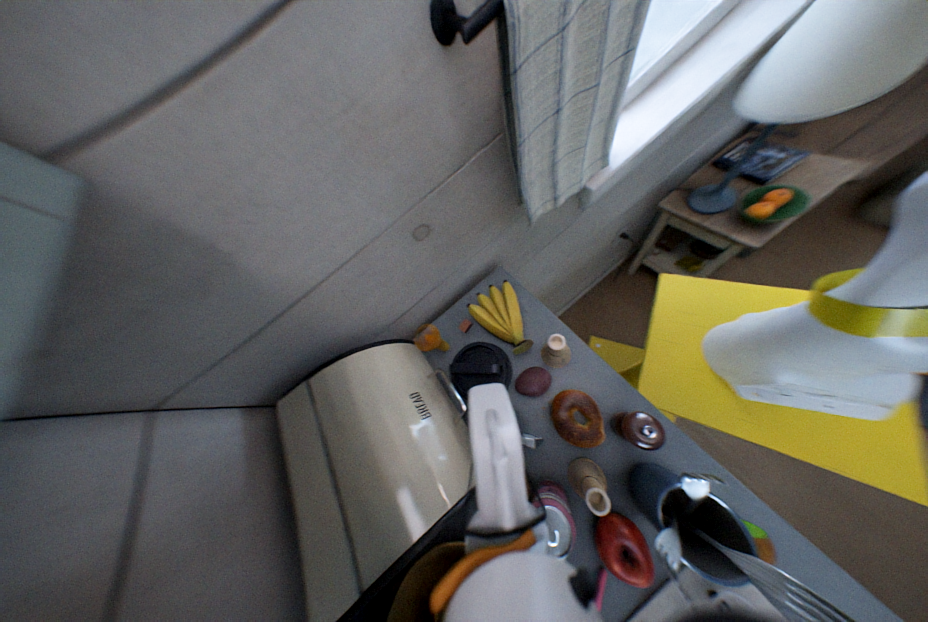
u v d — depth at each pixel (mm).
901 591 856
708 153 1056
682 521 314
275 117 242
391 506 332
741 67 627
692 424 1099
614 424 403
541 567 121
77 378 305
